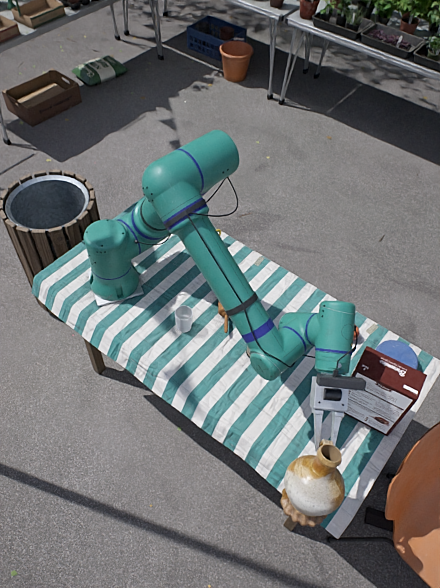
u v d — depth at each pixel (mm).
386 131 4019
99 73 4270
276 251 3182
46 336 2745
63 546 2111
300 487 1281
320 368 1339
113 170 3626
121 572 2058
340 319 1325
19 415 2462
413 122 4108
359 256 3176
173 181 1271
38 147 3765
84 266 2087
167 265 2103
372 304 2944
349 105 4235
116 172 3613
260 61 4646
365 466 1606
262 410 1714
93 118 4015
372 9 3588
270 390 1761
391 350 1807
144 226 1781
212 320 1937
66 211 2658
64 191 2549
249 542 2141
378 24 3497
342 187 3582
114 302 1977
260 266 2114
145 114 4069
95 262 1825
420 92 4394
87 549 2107
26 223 2560
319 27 3557
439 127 4074
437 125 4091
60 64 4512
